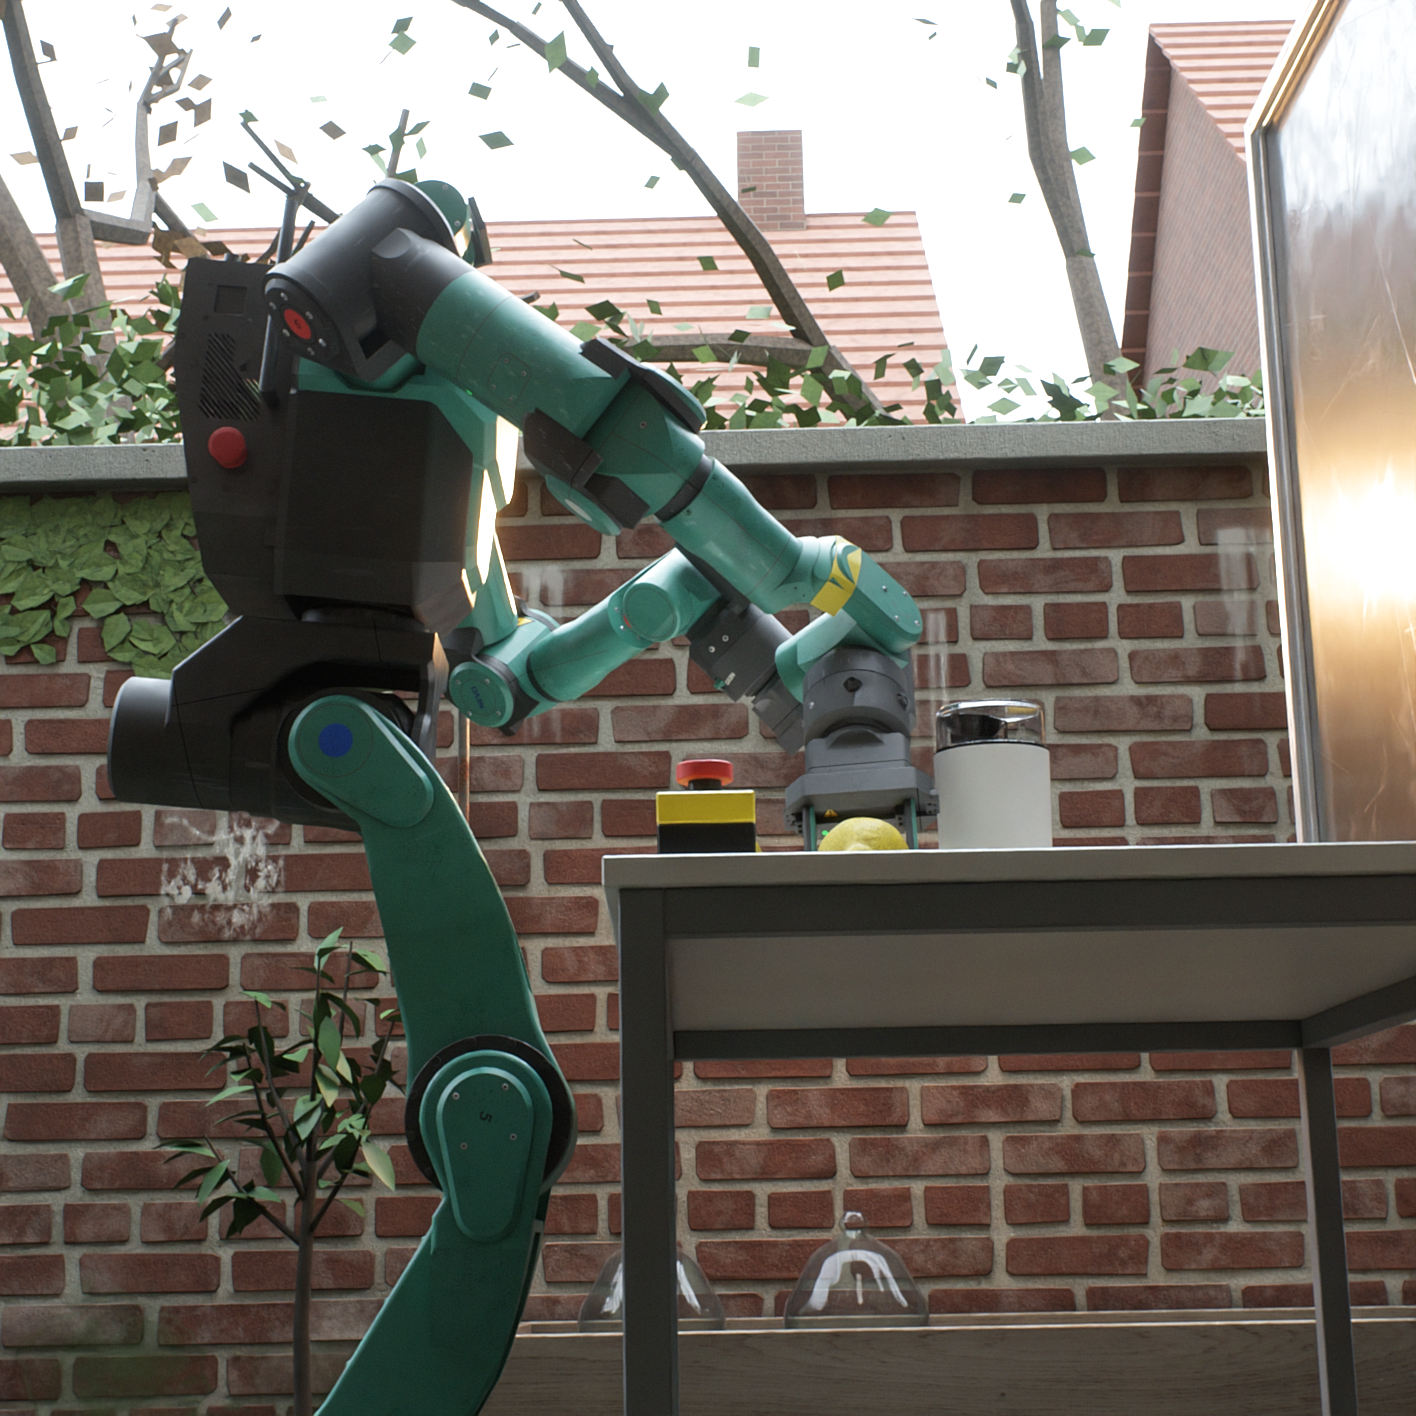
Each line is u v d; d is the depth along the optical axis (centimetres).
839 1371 298.0
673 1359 261.7
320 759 216.8
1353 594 260.6
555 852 383.9
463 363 205.7
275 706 221.7
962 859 164.5
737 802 172.1
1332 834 270.7
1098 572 392.3
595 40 954.8
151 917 383.2
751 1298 368.3
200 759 220.3
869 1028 269.5
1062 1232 369.8
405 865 215.7
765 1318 362.6
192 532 396.2
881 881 164.3
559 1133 211.7
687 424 207.0
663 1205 160.4
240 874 384.5
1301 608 282.4
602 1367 298.7
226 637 221.5
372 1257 370.6
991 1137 373.1
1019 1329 298.7
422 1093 212.4
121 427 525.3
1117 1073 374.9
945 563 393.0
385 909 216.4
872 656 207.4
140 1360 367.8
